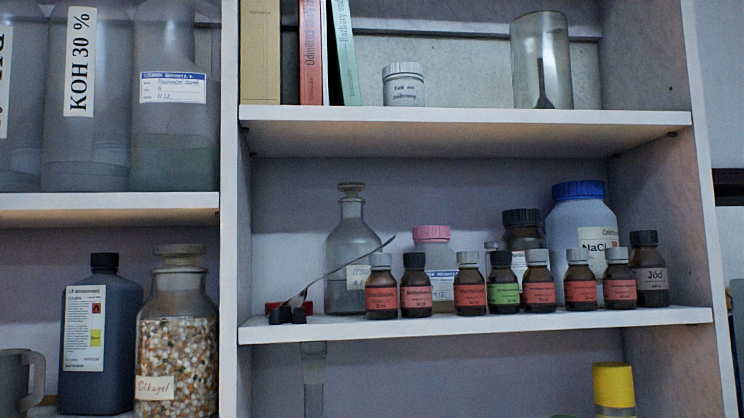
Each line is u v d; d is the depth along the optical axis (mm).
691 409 701
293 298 645
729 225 2660
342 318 665
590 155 859
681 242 715
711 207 679
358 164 827
